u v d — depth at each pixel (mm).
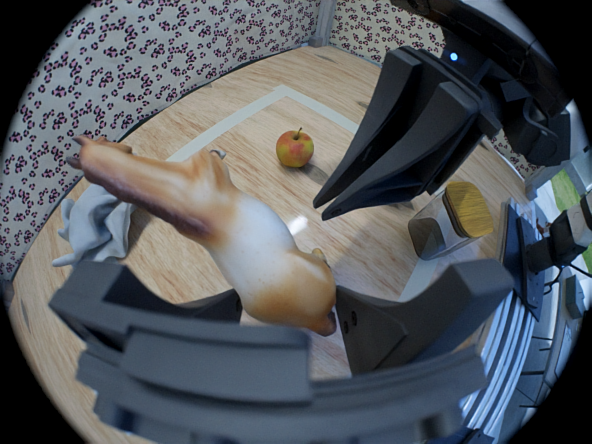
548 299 1220
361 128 126
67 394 134
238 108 410
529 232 292
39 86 114
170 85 374
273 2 382
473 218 214
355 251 301
